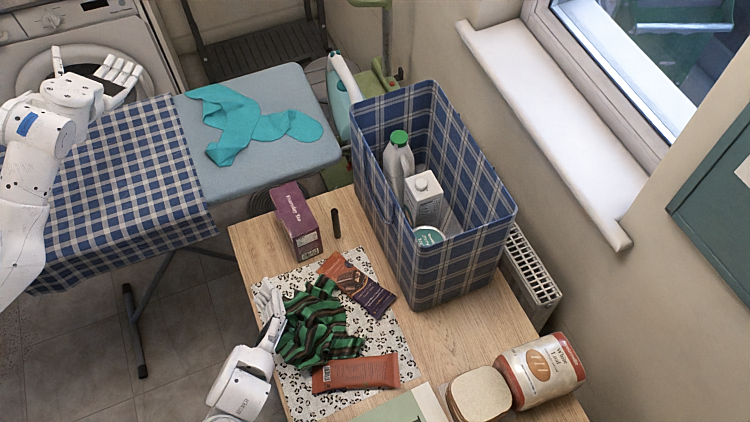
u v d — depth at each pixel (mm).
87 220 1409
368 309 1383
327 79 1611
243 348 1140
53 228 1400
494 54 1409
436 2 1629
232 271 2312
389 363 1317
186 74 2886
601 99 1285
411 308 1391
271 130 1549
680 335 1109
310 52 2885
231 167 1490
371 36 2318
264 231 1527
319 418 1275
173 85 2336
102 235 1385
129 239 1404
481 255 1258
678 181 973
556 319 1583
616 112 1250
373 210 1421
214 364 2117
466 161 1331
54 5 1914
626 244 1135
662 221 1043
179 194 1443
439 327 1380
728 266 920
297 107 1594
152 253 1487
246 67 2837
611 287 1271
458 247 1176
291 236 1366
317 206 1565
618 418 1451
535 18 1418
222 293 2263
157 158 1507
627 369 1329
